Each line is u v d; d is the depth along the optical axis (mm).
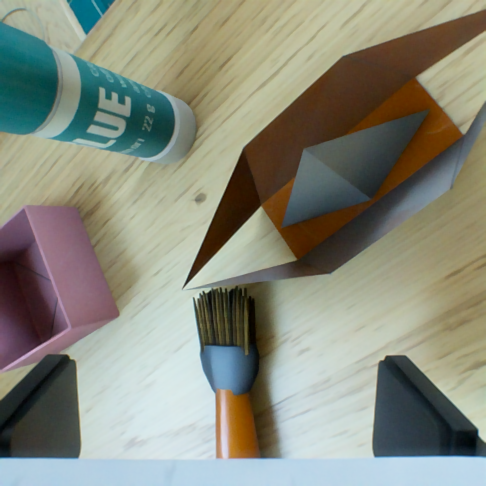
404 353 143
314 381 158
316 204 139
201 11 174
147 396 193
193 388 182
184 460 54
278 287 163
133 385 197
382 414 115
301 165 109
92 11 880
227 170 171
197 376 181
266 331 166
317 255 149
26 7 683
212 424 178
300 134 144
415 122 131
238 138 168
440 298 138
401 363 112
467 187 133
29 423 88
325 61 152
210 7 172
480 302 132
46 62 111
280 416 164
